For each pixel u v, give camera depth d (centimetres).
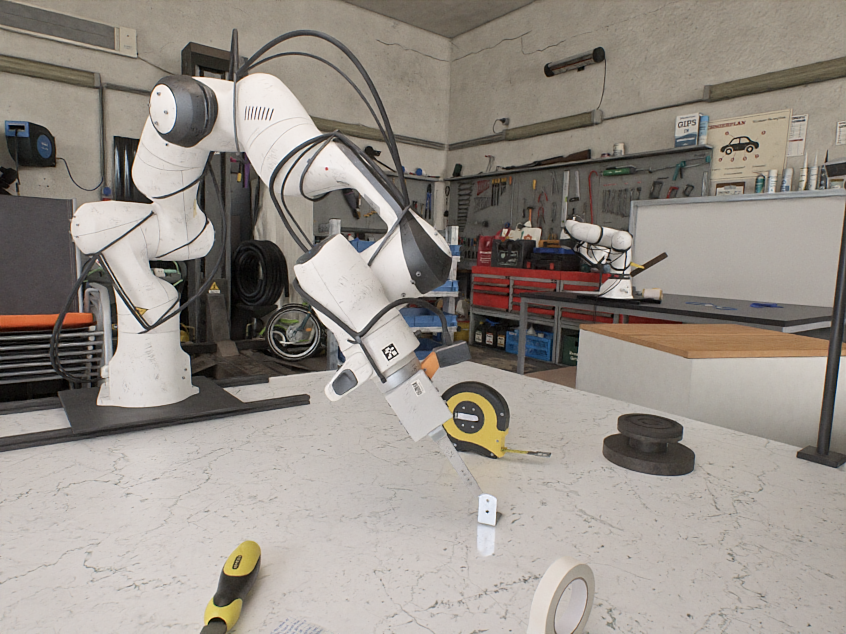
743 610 53.4
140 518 67.0
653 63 491.8
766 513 74.5
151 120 81.9
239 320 559.6
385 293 72.0
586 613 48.8
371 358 63.7
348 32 621.6
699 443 102.4
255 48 560.4
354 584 55.3
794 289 353.4
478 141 672.3
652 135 495.1
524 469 86.9
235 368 414.2
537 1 594.9
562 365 529.6
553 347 537.3
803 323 257.8
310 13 591.9
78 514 67.5
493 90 651.9
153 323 104.0
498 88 645.3
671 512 73.8
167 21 509.1
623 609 52.9
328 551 61.2
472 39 677.7
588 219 548.9
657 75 489.2
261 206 524.7
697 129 452.0
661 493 79.7
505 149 640.3
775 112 415.8
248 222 565.6
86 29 466.2
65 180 474.8
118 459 85.0
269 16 565.9
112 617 49.2
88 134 481.3
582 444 99.5
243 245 510.5
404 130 681.4
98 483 76.3
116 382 103.8
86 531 63.6
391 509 71.7
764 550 64.8
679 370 166.0
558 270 529.7
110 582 54.2
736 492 81.0
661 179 486.6
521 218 619.9
